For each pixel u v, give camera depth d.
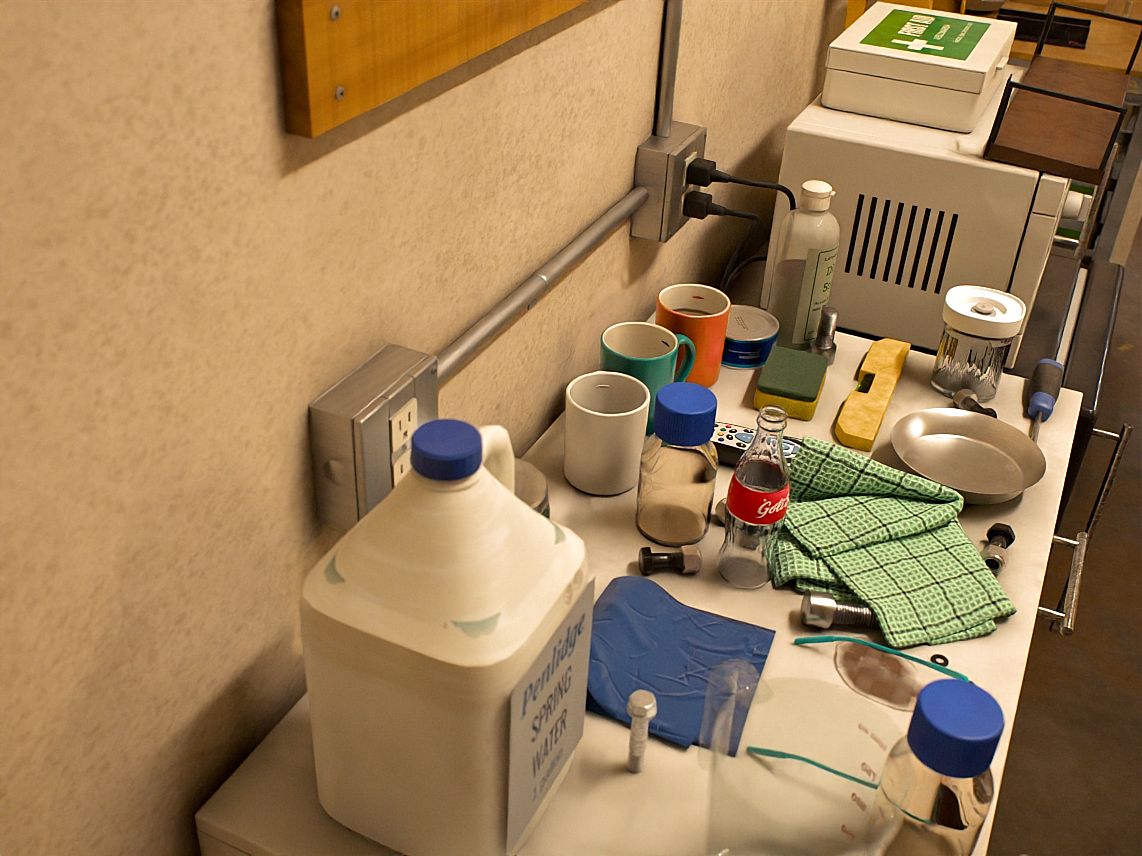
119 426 0.662
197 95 0.646
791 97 1.860
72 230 0.591
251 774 0.851
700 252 1.631
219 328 0.719
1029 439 1.201
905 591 1.021
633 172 1.303
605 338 1.224
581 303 1.267
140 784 0.774
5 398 0.582
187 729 0.806
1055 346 1.550
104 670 0.708
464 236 0.978
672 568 1.062
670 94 1.294
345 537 0.756
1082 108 1.493
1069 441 1.267
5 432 0.588
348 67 0.733
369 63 0.752
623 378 1.153
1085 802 2.000
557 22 1.027
